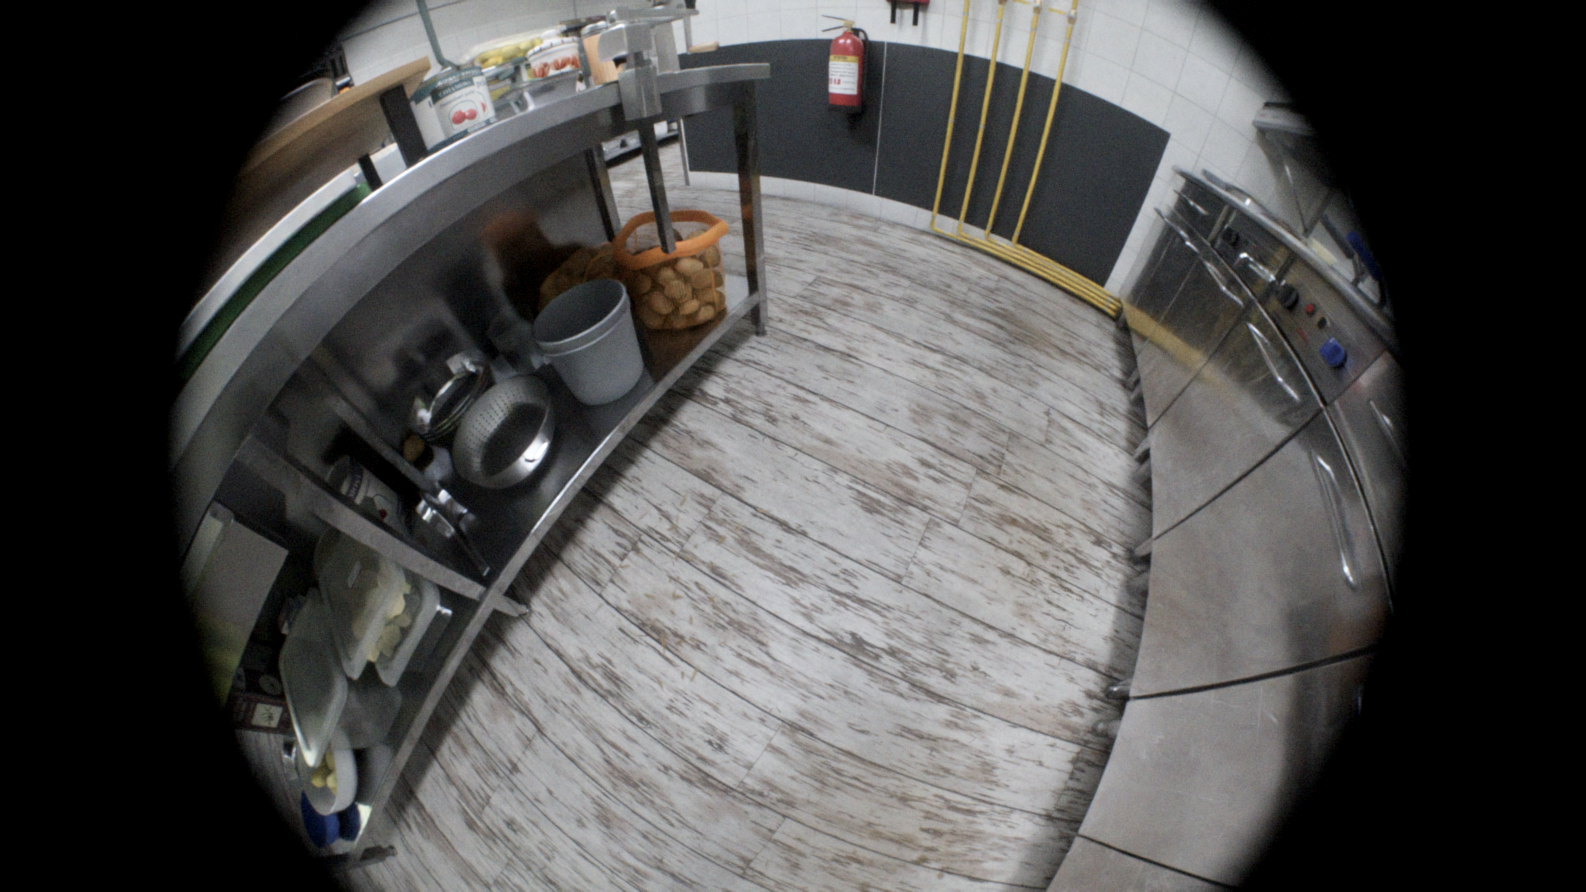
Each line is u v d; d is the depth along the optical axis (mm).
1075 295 1477
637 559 842
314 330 177
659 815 525
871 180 1631
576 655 712
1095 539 828
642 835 492
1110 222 1080
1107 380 1158
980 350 1204
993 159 1208
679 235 886
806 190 1861
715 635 754
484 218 696
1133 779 313
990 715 629
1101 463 957
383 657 471
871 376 1129
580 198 947
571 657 708
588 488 941
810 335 1228
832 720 654
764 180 1917
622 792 547
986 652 708
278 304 119
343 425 534
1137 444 995
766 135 1644
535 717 617
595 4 1565
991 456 977
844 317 1280
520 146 306
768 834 512
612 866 434
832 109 1257
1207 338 562
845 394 1091
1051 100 803
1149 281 948
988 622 745
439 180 233
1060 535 843
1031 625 729
